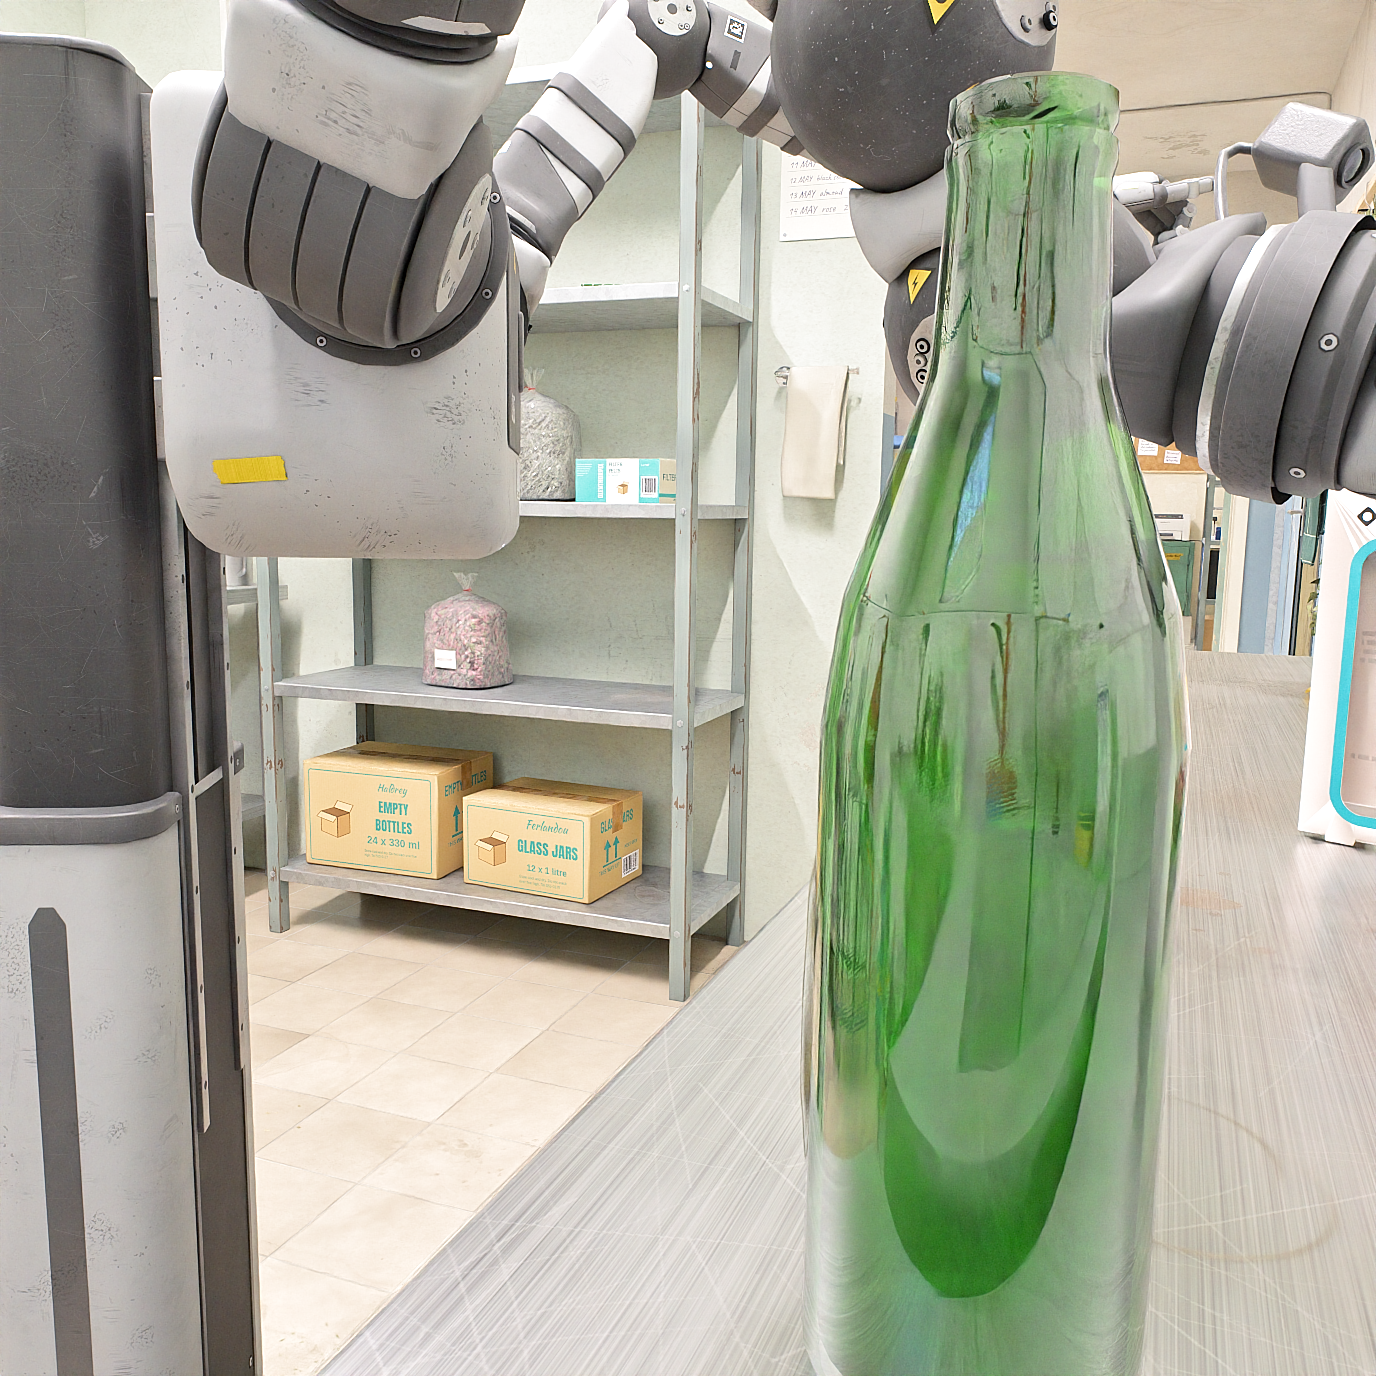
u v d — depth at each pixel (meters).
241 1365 0.828
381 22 0.419
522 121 0.909
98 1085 0.662
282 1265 1.654
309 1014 2.462
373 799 2.848
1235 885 0.523
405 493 0.611
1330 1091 0.337
